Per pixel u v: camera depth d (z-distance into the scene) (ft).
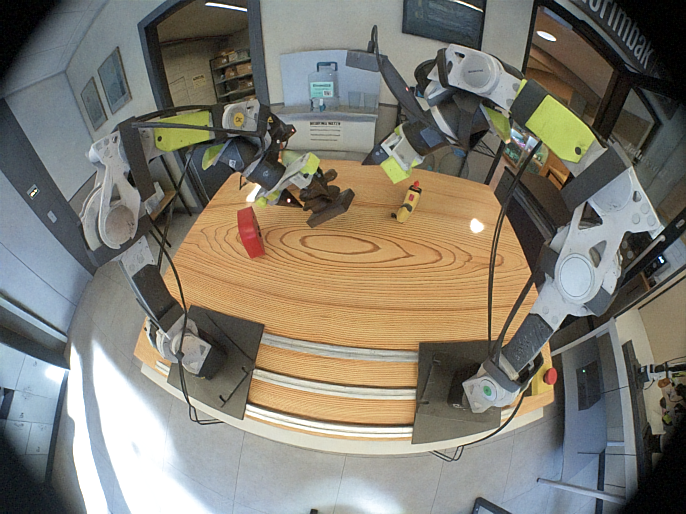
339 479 2.206
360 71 2.662
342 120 3.178
